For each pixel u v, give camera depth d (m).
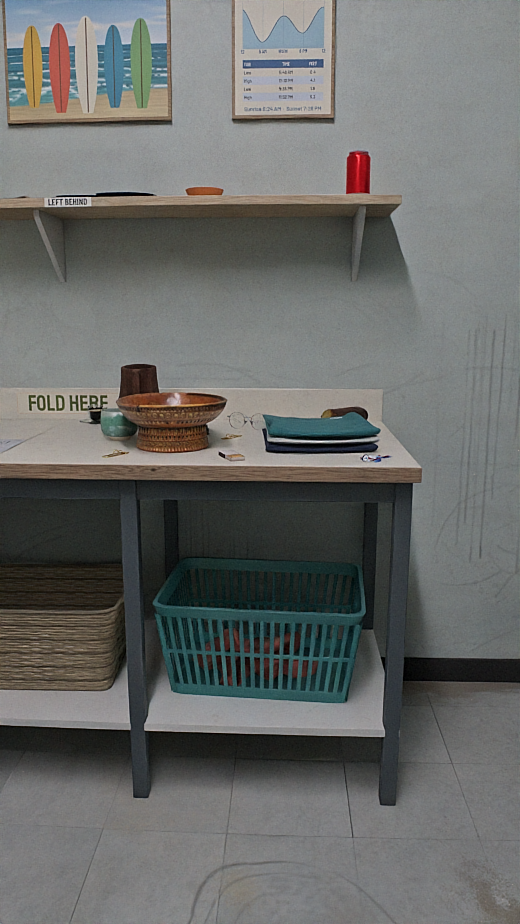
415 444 2.276
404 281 2.173
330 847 1.665
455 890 1.531
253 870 1.594
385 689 1.751
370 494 1.644
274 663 2.022
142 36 2.045
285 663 2.028
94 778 1.917
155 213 2.065
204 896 1.519
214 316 2.222
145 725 1.792
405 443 2.277
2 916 1.459
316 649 2.181
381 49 2.039
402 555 1.666
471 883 1.549
